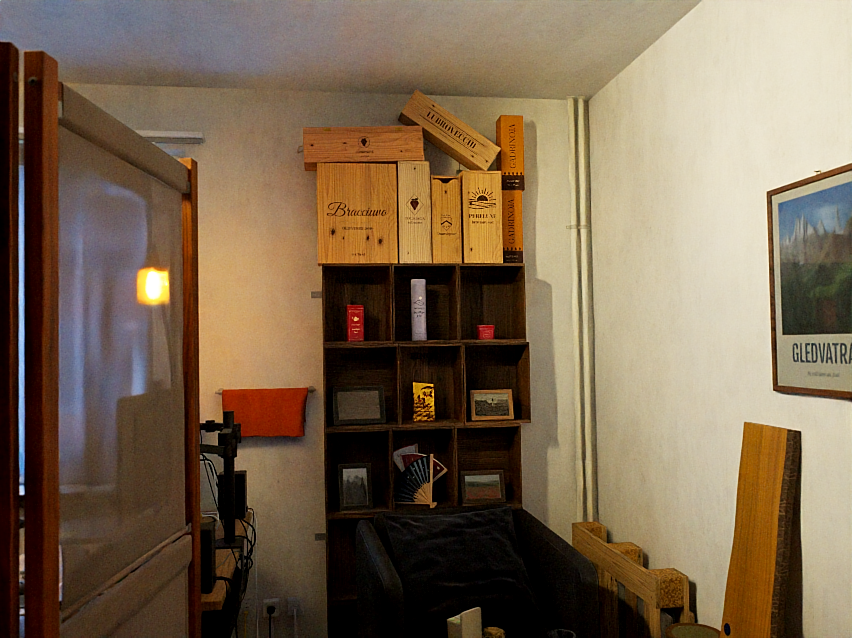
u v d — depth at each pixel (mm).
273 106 3224
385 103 3299
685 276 2577
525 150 3390
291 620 3166
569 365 3389
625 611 2771
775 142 2073
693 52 2505
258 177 3204
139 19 2513
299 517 3185
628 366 3046
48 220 1100
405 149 3096
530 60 2939
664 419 2742
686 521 2591
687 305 2566
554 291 3390
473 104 3360
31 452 1077
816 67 1902
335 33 2653
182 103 3166
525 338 3154
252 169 3202
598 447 3374
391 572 2262
